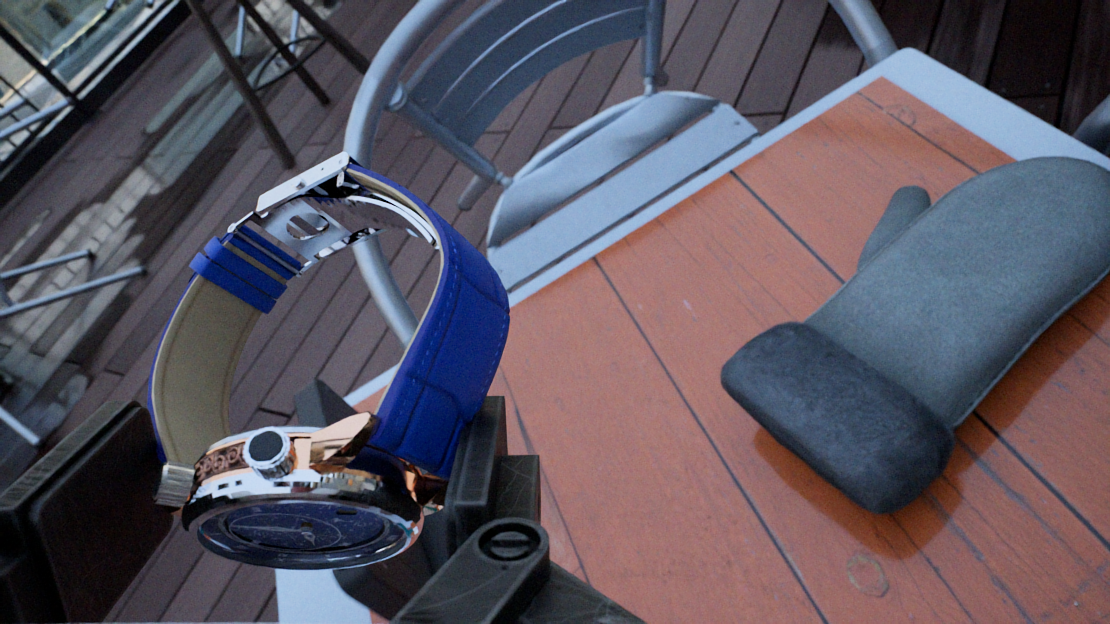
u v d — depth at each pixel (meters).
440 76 0.804
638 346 0.637
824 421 0.460
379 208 0.176
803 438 0.462
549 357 0.672
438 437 0.145
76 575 0.140
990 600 0.423
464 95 0.865
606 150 1.059
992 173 0.537
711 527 0.517
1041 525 0.434
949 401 0.460
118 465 0.153
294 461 0.133
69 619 0.137
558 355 0.669
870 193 0.630
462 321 0.148
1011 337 0.465
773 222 0.656
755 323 0.601
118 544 0.152
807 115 0.721
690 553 0.512
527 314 0.717
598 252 0.726
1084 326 0.491
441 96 0.830
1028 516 0.440
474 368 0.151
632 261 0.700
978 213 0.515
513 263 1.064
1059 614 0.406
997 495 0.453
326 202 0.188
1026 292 0.472
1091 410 0.459
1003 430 0.474
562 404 0.635
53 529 0.134
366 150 0.767
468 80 0.849
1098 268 0.479
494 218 1.073
